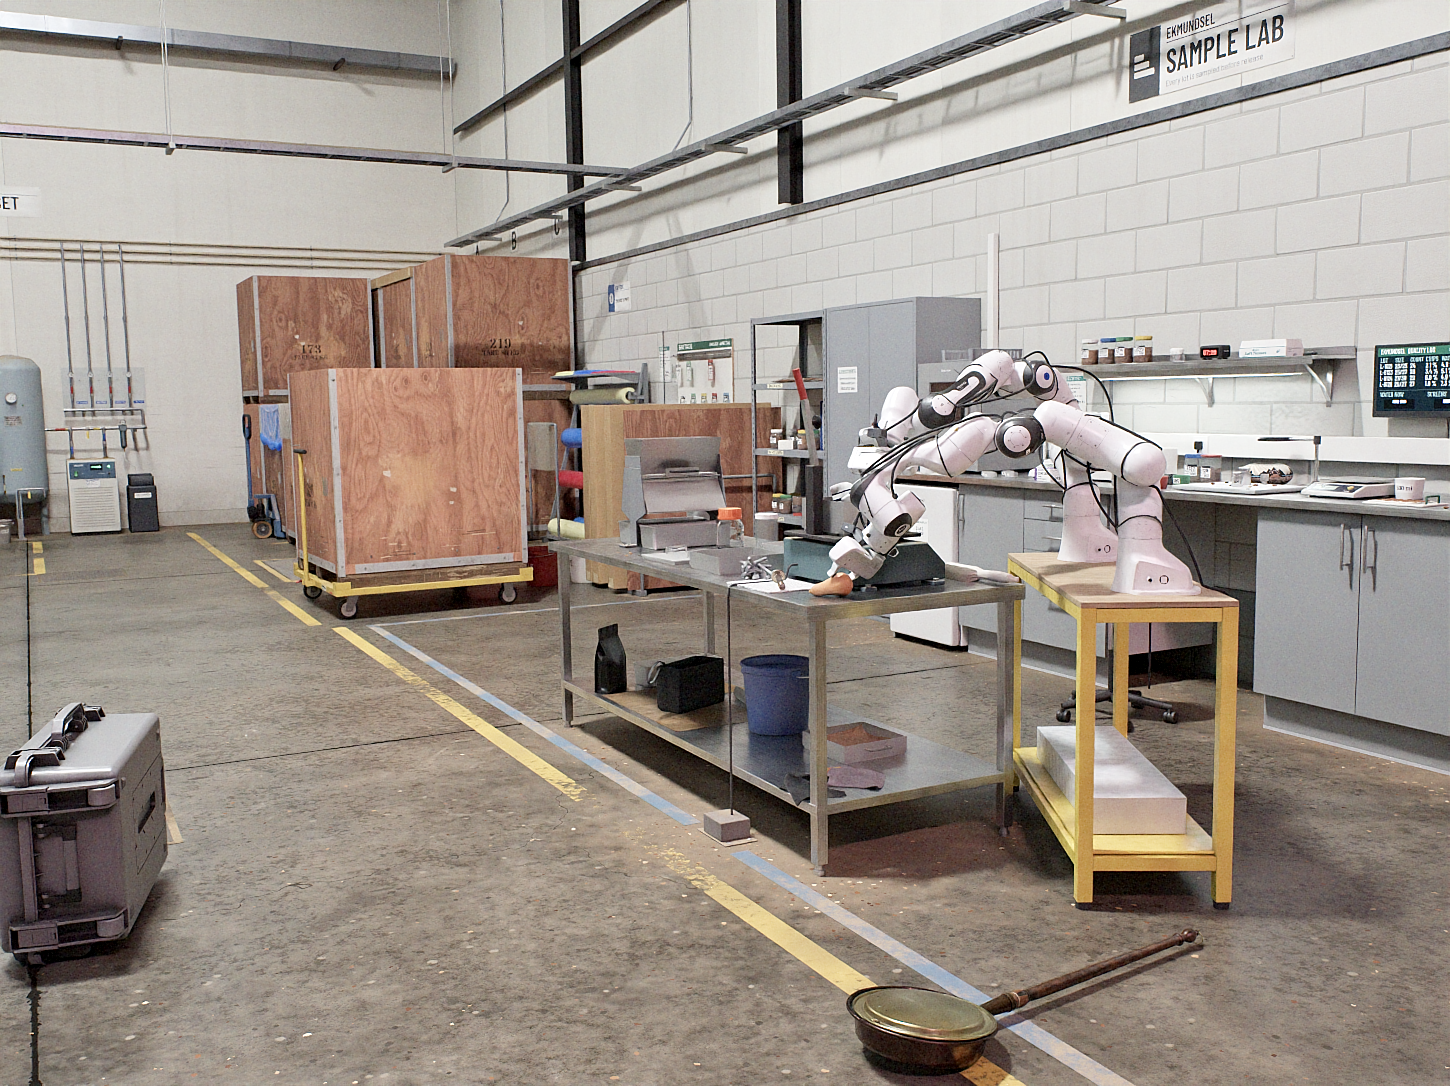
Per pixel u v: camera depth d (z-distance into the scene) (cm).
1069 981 290.1
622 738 521.4
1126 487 348.8
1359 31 531.1
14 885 312.5
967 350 748.5
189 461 1507.1
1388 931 323.6
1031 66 701.3
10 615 862.7
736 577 416.0
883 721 541.7
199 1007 293.4
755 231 973.2
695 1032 277.9
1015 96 713.9
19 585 1010.9
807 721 448.3
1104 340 641.8
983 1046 261.1
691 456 512.2
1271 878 360.1
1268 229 575.9
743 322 998.6
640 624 787.0
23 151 1404.5
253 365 1425.4
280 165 1524.0
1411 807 419.1
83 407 1452.0
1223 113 593.0
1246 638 600.7
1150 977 300.4
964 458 349.7
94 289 1447.1
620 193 1183.5
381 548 822.0
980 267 749.1
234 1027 283.6
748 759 413.6
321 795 451.8
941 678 622.3
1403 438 520.0
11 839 311.3
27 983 307.2
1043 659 633.5
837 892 355.2
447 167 1023.2
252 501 1337.8
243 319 1464.4
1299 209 561.2
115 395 1465.6
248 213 1512.7
